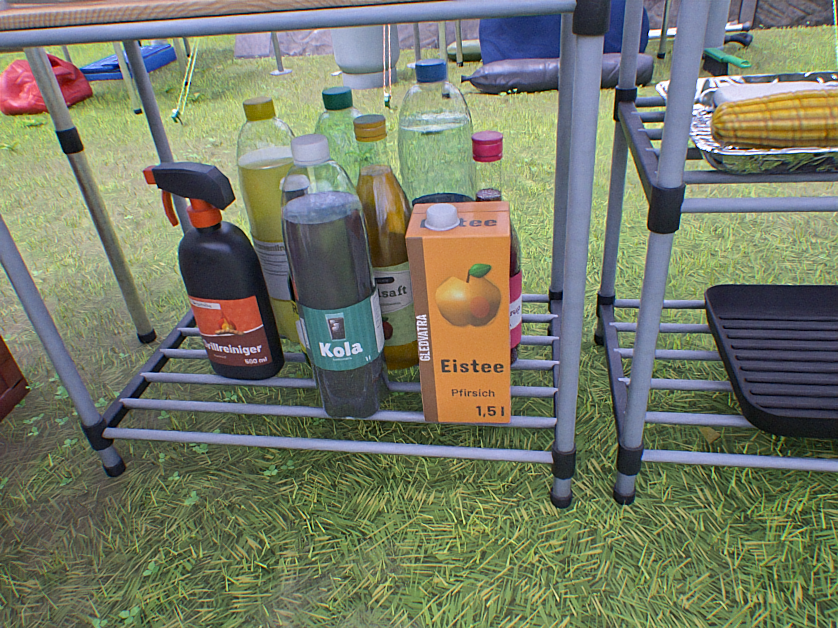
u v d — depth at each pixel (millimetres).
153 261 1209
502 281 569
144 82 778
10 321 1064
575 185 459
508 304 582
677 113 430
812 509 627
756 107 490
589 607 562
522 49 2017
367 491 693
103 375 914
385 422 782
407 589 591
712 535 612
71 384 666
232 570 624
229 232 673
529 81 1937
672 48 2315
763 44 2251
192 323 896
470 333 604
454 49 2380
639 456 608
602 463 699
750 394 661
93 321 1042
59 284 1148
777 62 2034
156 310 1055
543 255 1102
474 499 672
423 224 571
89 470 756
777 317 764
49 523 693
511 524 642
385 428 774
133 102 2133
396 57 2177
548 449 723
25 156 1855
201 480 727
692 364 826
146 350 958
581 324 529
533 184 1368
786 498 640
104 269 1197
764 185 1266
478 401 651
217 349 740
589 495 664
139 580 623
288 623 573
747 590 563
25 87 2287
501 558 610
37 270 1218
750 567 581
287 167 693
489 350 613
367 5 461
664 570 585
